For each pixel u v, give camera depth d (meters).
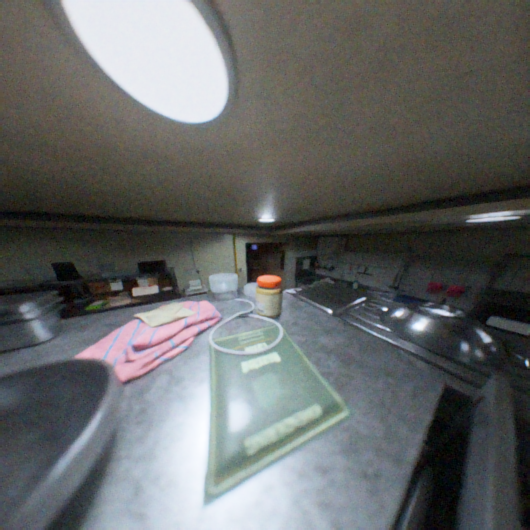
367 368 0.263
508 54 0.179
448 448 0.241
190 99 0.229
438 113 0.261
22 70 0.194
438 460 0.256
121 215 1.266
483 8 0.143
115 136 0.316
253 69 0.194
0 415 0.159
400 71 0.196
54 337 0.351
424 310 0.459
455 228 1.440
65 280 1.181
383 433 0.174
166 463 0.151
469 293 1.597
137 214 1.222
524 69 0.195
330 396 0.207
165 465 0.150
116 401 0.153
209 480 0.137
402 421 0.186
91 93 0.224
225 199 0.793
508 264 1.373
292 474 0.144
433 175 0.509
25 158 0.398
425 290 1.895
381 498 0.130
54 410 0.172
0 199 0.780
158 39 0.161
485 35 0.162
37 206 0.937
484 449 0.142
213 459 0.149
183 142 0.336
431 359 0.366
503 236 1.371
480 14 0.147
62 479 0.101
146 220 1.569
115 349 0.304
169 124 0.284
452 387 0.277
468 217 0.762
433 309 0.474
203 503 0.126
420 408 0.200
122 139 0.325
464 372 0.330
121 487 0.137
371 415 0.192
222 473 0.141
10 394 0.167
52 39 0.164
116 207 0.970
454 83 0.212
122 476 0.143
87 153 0.377
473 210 0.683
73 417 0.166
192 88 0.213
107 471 0.146
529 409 0.183
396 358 0.286
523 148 0.361
